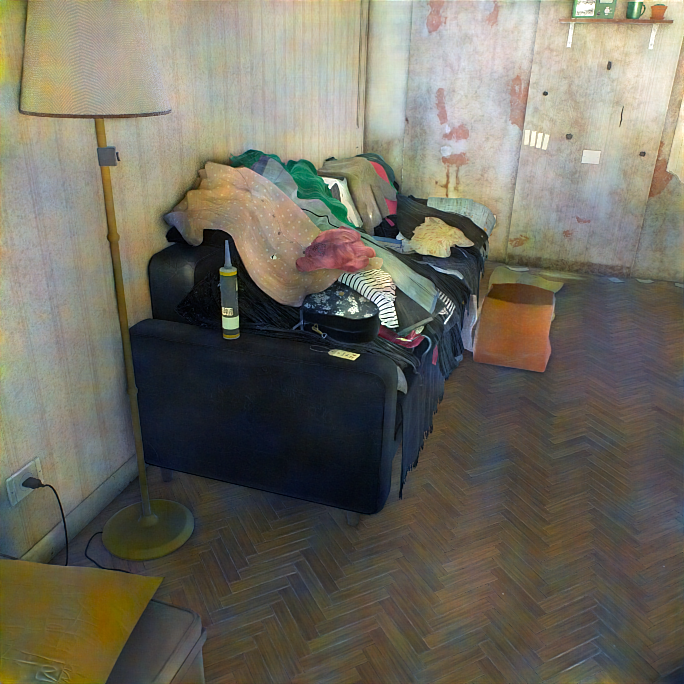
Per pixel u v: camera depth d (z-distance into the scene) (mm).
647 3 3911
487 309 3117
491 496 2268
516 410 2820
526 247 4690
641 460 2494
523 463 2455
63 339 1856
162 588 1844
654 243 4464
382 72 4613
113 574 1216
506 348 3124
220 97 2493
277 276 2292
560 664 1647
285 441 1983
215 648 1664
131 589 1190
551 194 4498
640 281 4486
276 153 3068
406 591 1857
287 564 1942
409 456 2253
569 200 4477
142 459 1950
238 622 1742
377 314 2115
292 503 2203
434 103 4556
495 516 2169
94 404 2037
